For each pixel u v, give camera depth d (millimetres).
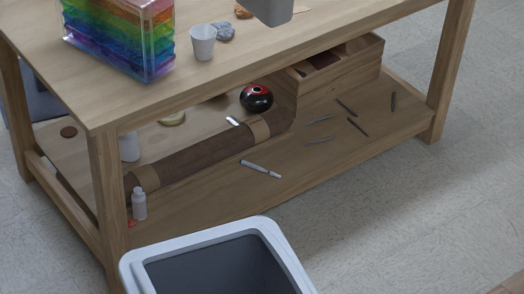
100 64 2566
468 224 3345
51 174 3219
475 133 3728
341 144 3361
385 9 2828
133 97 2462
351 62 3472
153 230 3013
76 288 3065
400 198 3434
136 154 3228
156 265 2285
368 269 3170
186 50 2629
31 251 3179
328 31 2724
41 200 3364
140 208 2997
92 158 2545
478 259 3220
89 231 3025
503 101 3890
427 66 4057
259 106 3407
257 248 2381
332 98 3541
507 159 3616
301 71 3658
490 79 4002
